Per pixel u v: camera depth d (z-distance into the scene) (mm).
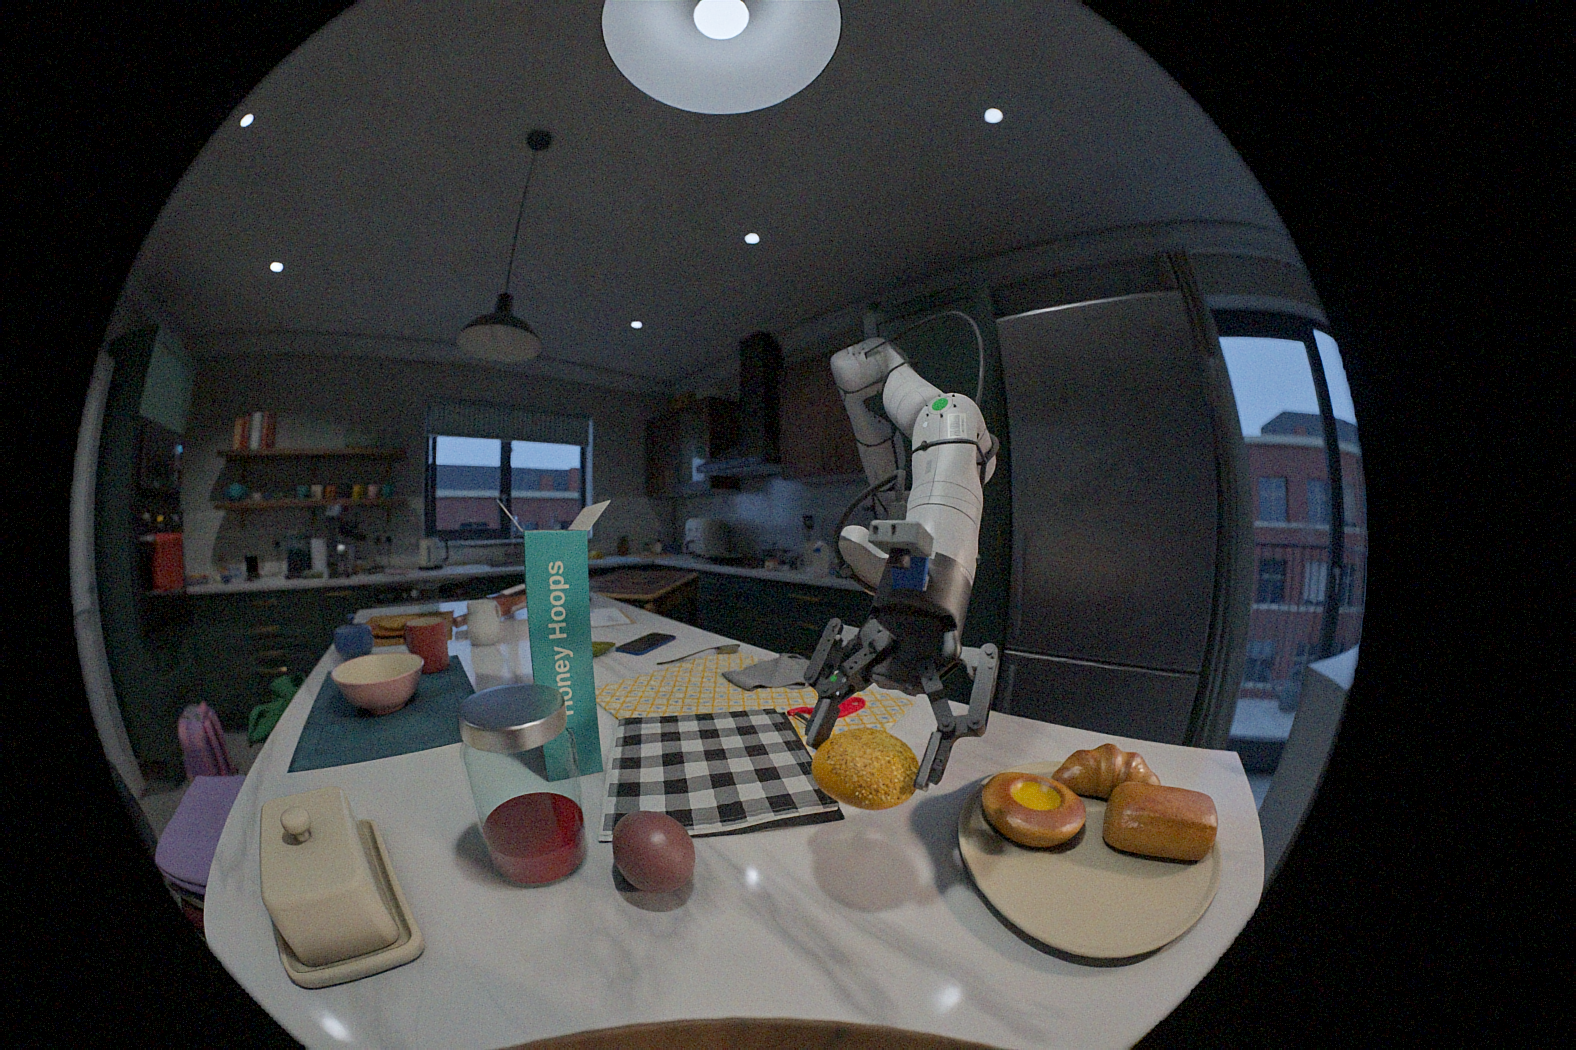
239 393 1481
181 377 822
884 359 566
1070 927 132
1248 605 730
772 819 312
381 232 1166
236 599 1287
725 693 609
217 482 1435
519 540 2955
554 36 533
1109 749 253
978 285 1240
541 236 1501
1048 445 1057
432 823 269
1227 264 609
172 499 895
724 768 396
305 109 356
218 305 993
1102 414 905
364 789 286
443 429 2556
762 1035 91
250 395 1546
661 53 273
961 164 990
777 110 892
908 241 1536
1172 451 740
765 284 2044
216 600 1189
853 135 967
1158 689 770
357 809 254
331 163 670
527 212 1320
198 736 686
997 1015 98
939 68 600
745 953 181
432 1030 86
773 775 380
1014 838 226
